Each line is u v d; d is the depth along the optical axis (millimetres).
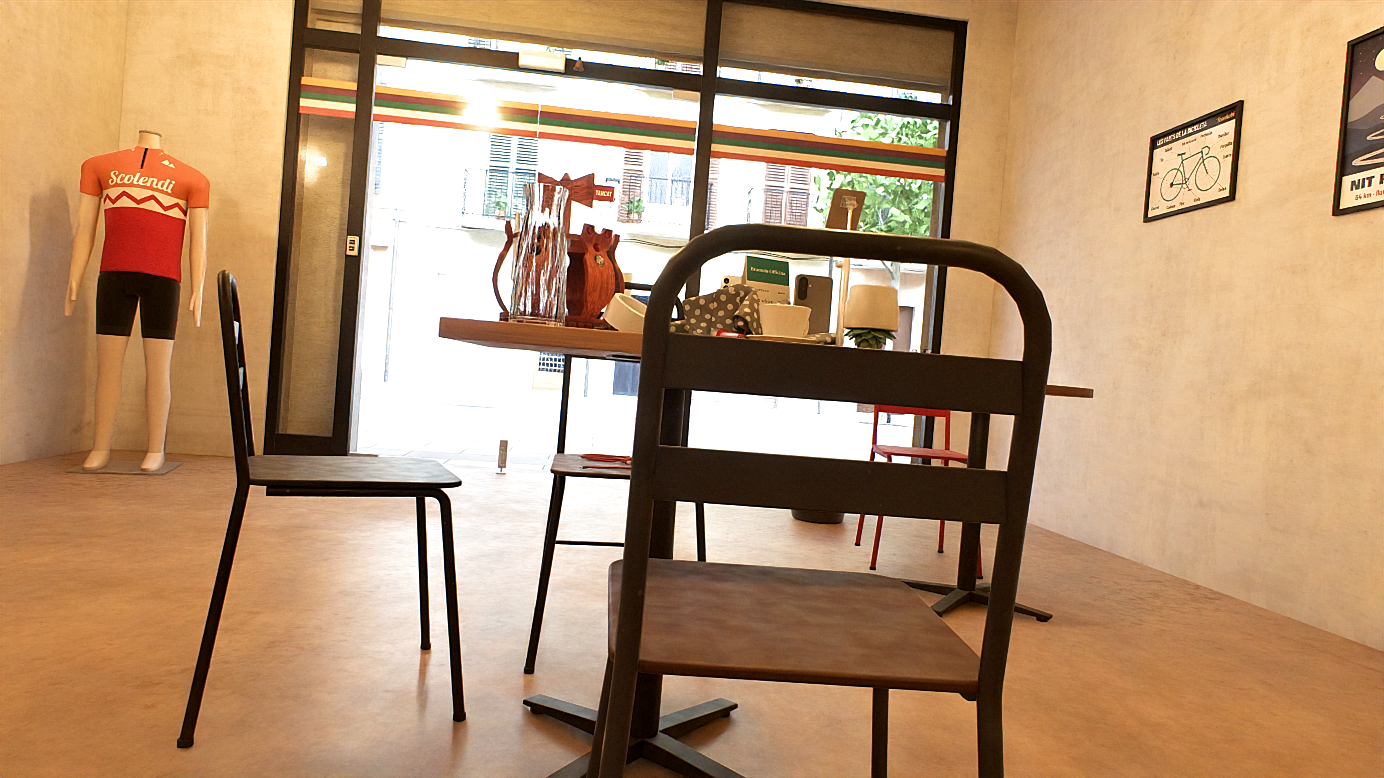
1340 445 2741
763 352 645
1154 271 3732
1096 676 2100
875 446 3390
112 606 2046
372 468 1655
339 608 2169
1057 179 4599
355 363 4893
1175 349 3558
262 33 4717
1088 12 4419
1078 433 4218
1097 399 4081
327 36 4786
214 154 4705
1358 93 2767
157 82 4662
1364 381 2673
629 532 660
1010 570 672
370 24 4810
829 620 842
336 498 3724
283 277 4792
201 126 4694
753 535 3622
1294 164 3012
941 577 3087
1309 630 2730
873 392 649
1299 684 2163
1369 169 2705
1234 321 3239
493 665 1852
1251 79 3247
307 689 1646
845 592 961
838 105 5131
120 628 1900
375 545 2893
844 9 5119
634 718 1447
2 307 3842
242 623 1997
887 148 5196
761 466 660
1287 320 2990
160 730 1429
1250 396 3132
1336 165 2816
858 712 1748
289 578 2408
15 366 3957
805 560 3197
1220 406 3278
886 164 5198
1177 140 3636
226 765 1330
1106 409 4003
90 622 1923
